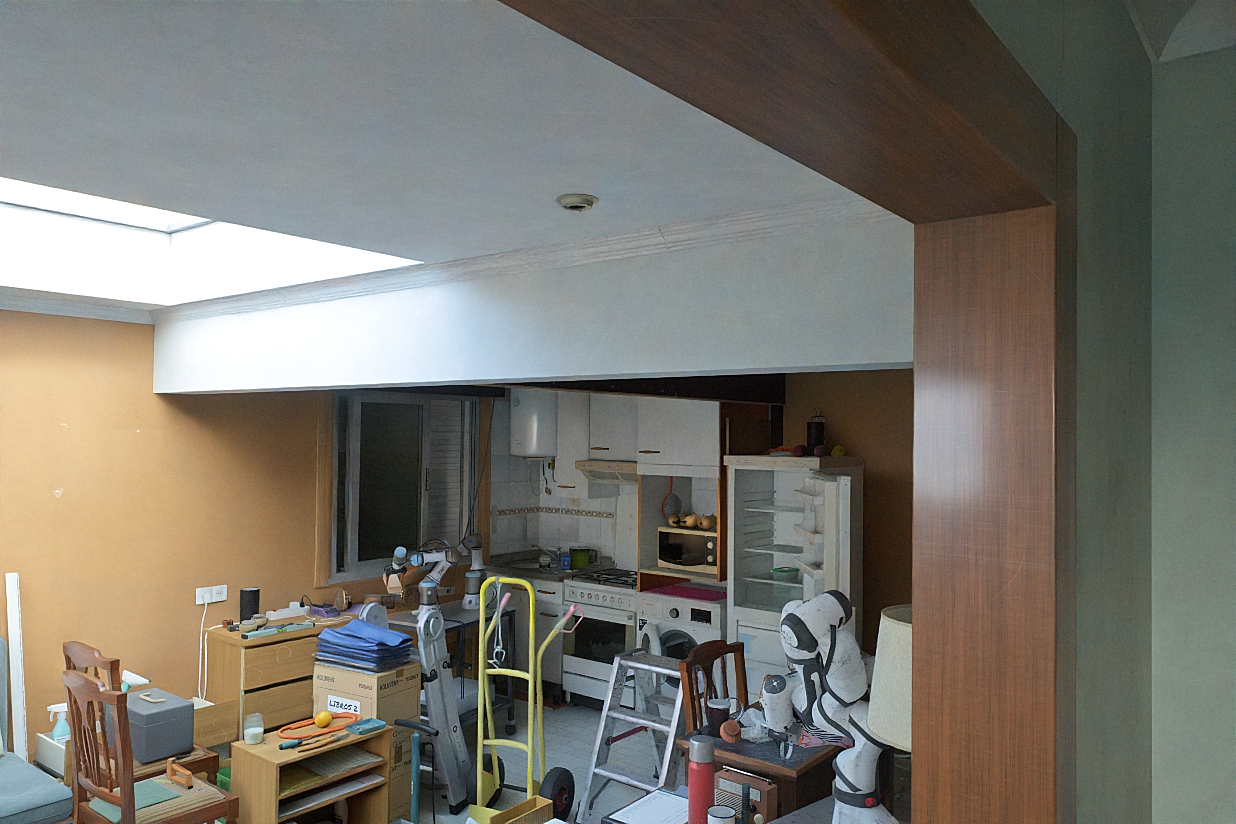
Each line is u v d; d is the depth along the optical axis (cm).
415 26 131.8
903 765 497.5
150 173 209.7
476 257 303.7
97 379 440.9
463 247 289.2
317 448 536.5
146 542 459.0
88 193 228.3
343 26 132.1
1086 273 91.8
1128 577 111.2
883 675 163.6
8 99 163.5
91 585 438.5
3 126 178.2
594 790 410.1
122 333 450.1
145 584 458.6
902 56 48.1
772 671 497.6
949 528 81.3
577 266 283.3
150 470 460.6
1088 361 92.5
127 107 166.7
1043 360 76.7
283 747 347.9
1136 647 115.8
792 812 273.6
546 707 589.9
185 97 161.2
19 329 414.6
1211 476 122.3
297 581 526.5
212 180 214.9
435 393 596.2
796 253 235.8
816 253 232.2
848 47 45.8
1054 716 75.6
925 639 82.4
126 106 166.2
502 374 303.2
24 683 415.9
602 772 406.9
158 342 459.4
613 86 153.6
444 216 247.8
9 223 381.3
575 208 230.7
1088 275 92.6
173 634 469.7
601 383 417.6
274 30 133.7
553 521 680.8
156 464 463.0
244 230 392.2
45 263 391.9
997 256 79.3
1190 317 124.2
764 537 541.5
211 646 472.1
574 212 241.5
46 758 400.9
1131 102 113.9
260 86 155.6
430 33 134.0
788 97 52.6
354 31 133.7
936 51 52.4
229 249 399.8
